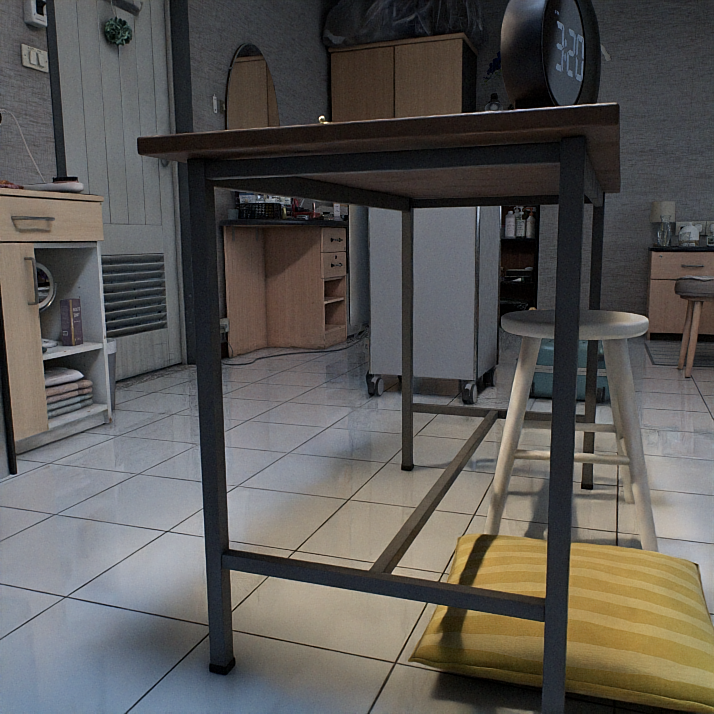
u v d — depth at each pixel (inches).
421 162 31.82
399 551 39.35
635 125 176.36
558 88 29.32
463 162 31.19
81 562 54.24
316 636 43.73
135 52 124.36
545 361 106.06
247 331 155.16
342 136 30.45
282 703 37.42
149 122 128.85
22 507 65.72
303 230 156.92
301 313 160.15
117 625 45.24
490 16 196.07
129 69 123.05
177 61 132.19
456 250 102.72
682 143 173.42
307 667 40.56
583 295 186.70
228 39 145.89
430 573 51.83
